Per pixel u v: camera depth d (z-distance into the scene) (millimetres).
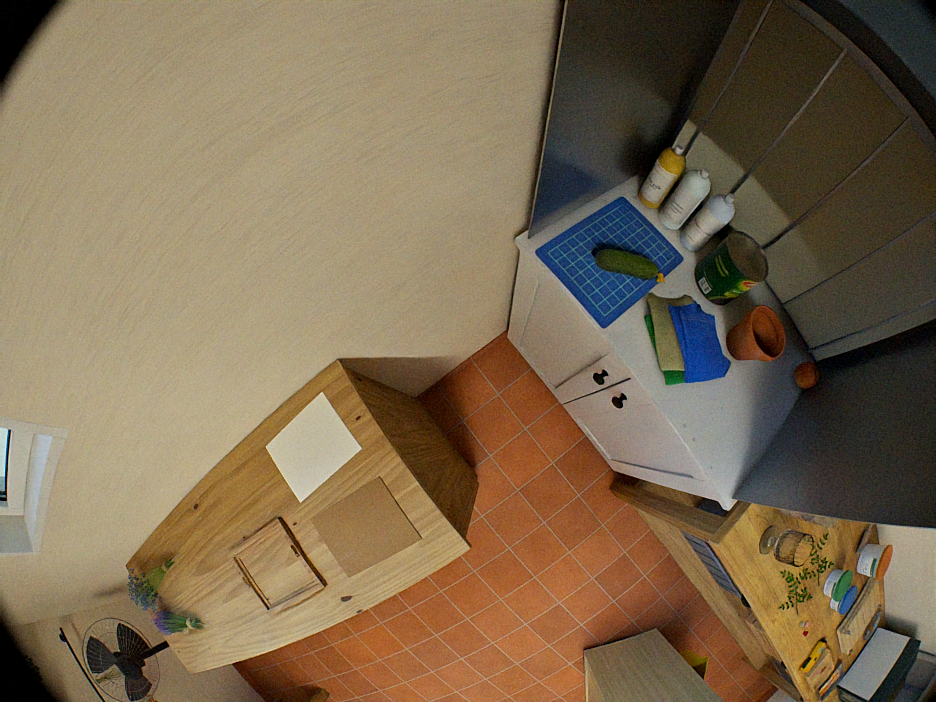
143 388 264
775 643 407
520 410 1425
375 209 375
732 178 526
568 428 1404
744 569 479
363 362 733
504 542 1283
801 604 423
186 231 199
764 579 465
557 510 1316
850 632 300
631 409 752
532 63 295
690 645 1076
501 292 976
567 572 1240
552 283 655
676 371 576
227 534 520
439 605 1199
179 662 587
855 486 246
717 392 581
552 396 1439
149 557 468
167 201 161
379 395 802
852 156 236
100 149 73
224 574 490
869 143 187
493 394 1443
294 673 1017
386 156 312
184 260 218
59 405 132
